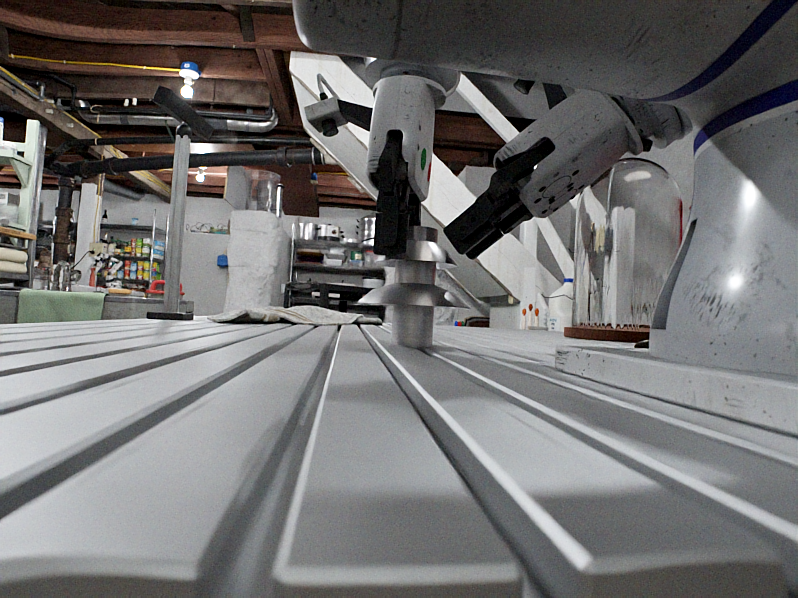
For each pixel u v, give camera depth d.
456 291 4.270
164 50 2.833
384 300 0.427
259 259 4.326
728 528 0.072
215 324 0.710
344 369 0.254
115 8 2.415
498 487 0.098
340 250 5.681
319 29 0.175
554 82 0.215
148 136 3.605
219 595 0.062
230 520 0.072
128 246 5.709
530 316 2.452
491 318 3.647
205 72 2.862
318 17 0.167
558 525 0.074
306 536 0.067
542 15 0.162
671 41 0.169
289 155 3.631
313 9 0.163
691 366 0.186
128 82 3.190
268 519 0.097
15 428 0.105
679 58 0.177
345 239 5.641
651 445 0.126
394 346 0.441
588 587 0.062
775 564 0.065
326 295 3.725
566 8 0.159
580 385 0.240
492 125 2.806
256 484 0.092
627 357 0.229
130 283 5.760
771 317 0.165
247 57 2.892
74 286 2.769
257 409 0.147
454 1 0.158
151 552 0.058
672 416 0.167
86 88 3.154
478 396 0.191
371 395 0.180
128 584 0.055
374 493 0.084
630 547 0.066
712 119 0.219
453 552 0.064
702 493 0.093
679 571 0.063
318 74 0.503
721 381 0.166
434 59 0.197
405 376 0.252
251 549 0.084
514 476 0.097
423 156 0.452
